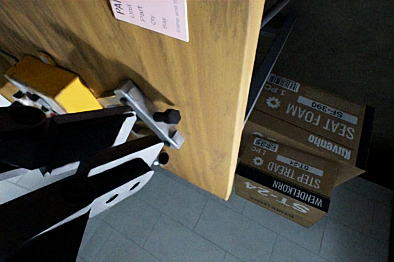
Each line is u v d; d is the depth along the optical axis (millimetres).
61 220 60
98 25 244
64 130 83
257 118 973
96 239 1236
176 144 353
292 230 1161
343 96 1029
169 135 346
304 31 889
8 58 534
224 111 253
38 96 389
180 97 277
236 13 152
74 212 63
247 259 1112
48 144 84
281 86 1063
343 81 974
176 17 178
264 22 561
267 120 967
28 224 56
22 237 53
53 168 93
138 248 1190
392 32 748
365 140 913
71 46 317
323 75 999
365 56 849
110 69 312
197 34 184
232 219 1220
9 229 53
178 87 261
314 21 842
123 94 297
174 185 1359
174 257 1149
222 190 504
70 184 71
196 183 572
